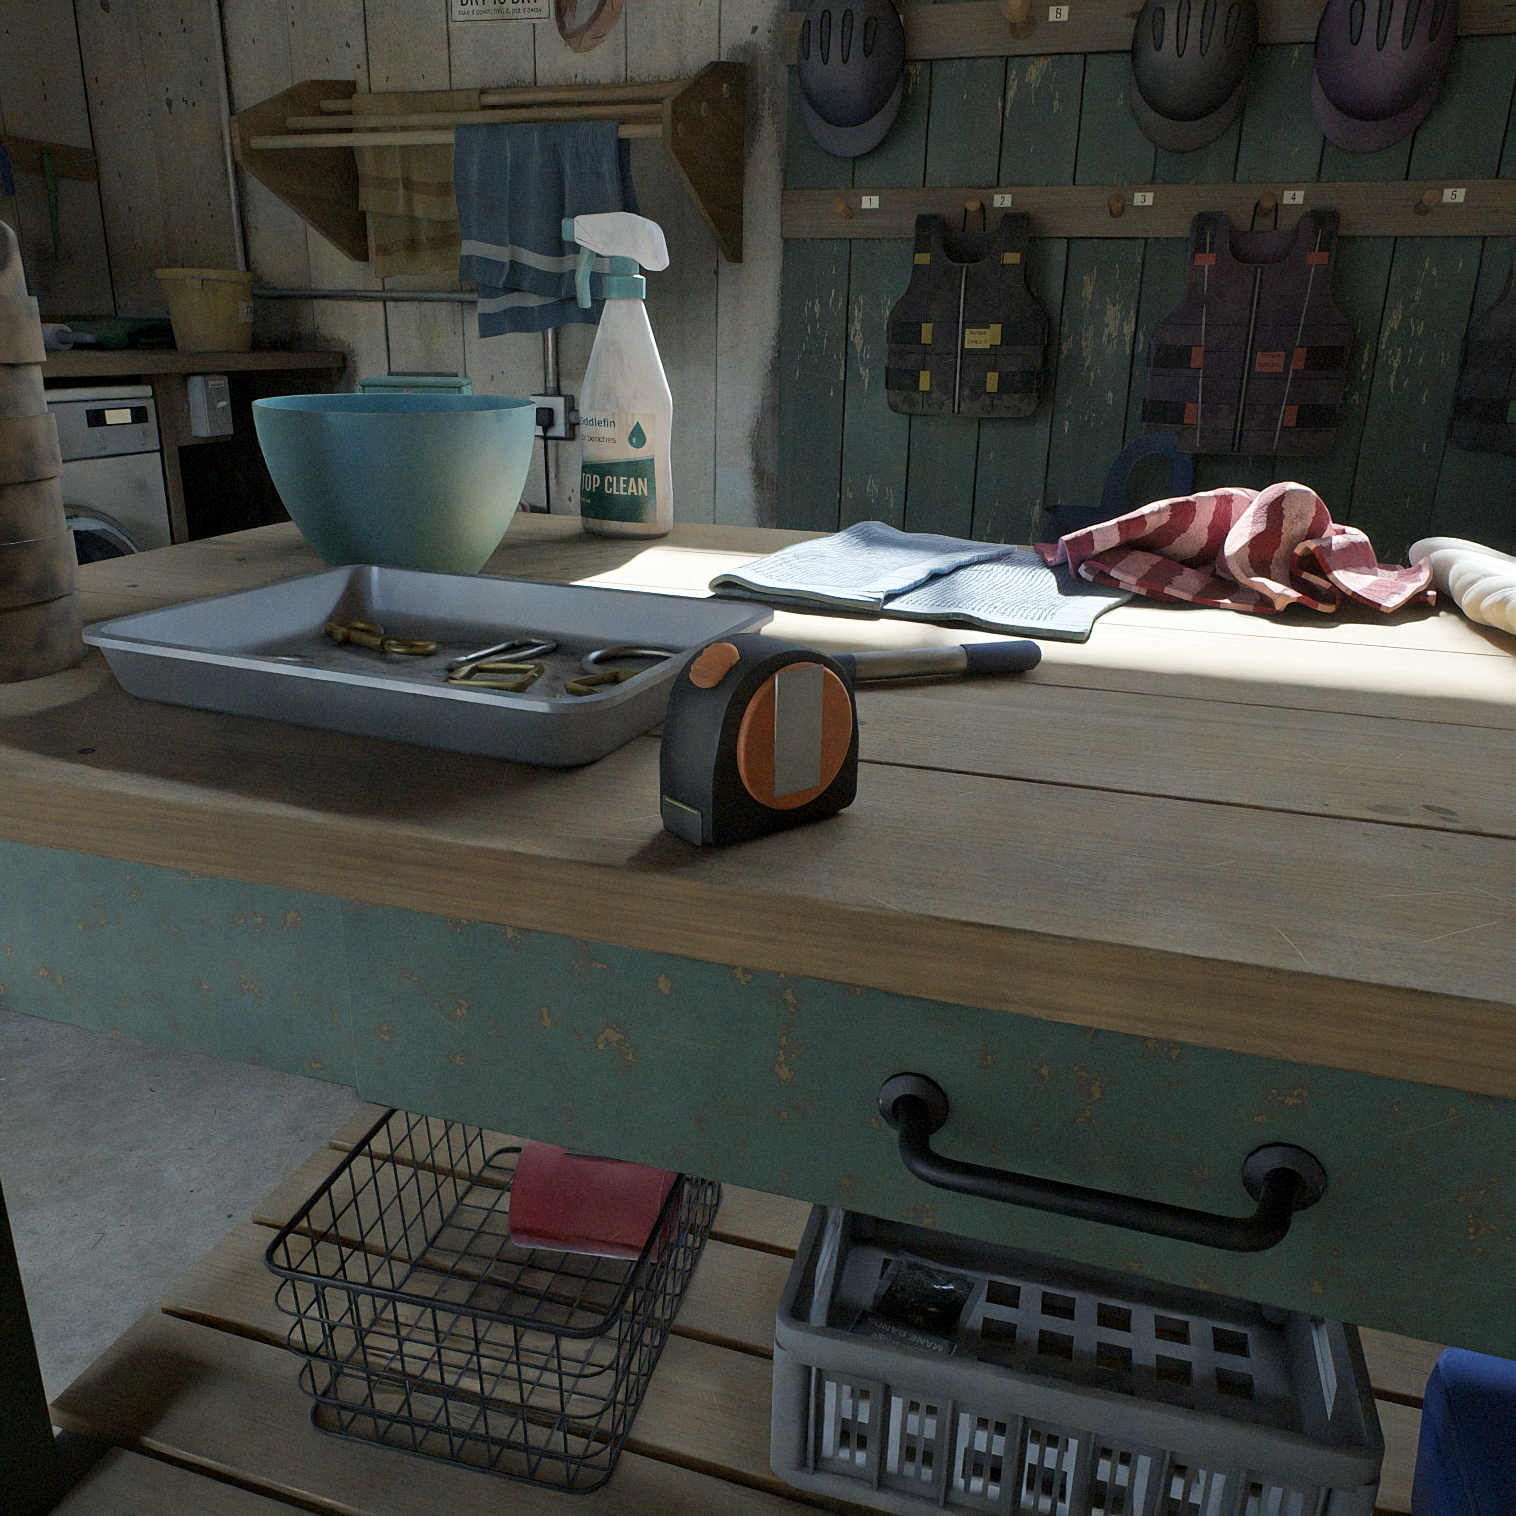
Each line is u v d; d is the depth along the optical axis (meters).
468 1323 0.978
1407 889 0.416
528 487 2.905
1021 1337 0.958
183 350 2.696
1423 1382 0.939
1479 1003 0.348
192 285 2.612
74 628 0.653
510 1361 0.798
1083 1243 0.448
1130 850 0.444
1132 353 2.409
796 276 2.558
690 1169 0.493
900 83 2.309
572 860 0.428
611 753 0.535
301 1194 1.119
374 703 0.528
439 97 2.544
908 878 0.418
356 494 0.773
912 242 2.469
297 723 0.555
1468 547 0.885
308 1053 0.567
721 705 0.421
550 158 2.265
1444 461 2.301
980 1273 1.023
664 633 0.681
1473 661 0.715
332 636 0.706
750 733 0.425
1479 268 2.201
